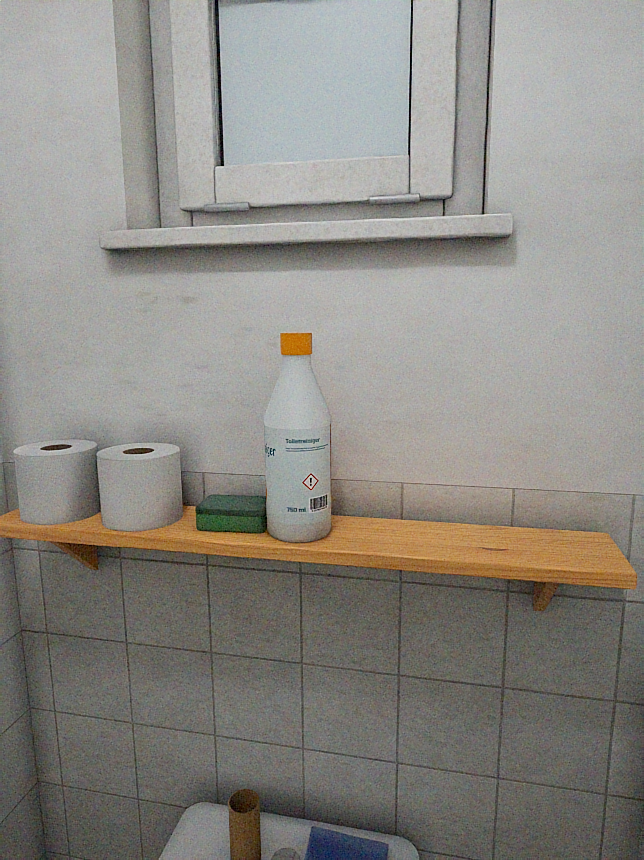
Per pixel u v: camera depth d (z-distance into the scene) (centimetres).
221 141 90.9
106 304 88.1
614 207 71.6
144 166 89.5
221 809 96.1
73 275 88.4
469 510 82.1
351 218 88.0
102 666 100.5
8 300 91.5
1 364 93.9
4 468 97.4
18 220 88.7
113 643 99.1
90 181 85.2
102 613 98.5
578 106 70.5
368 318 80.3
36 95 84.6
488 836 90.7
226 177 88.7
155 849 105.3
